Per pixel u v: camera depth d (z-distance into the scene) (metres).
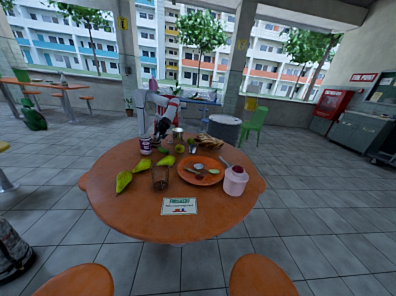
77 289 0.494
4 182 1.291
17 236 0.788
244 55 3.703
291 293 0.553
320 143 3.717
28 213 1.146
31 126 2.393
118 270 0.890
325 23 3.737
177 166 0.684
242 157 0.902
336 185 2.039
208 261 0.993
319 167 2.481
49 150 1.970
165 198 0.529
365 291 0.945
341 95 3.806
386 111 3.115
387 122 2.840
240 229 1.241
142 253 0.989
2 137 2.128
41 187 1.391
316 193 1.819
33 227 1.056
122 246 1.013
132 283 0.844
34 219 1.109
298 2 3.301
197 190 0.587
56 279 0.509
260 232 1.238
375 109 3.298
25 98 3.533
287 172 2.201
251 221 1.328
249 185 0.657
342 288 0.945
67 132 2.536
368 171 2.570
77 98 3.856
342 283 0.971
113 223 0.422
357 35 3.734
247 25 3.408
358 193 1.928
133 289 0.821
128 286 0.830
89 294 0.486
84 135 2.510
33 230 1.038
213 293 0.847
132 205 0.485
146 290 0.824
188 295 0.826
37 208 1.193
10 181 1.412
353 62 3.790
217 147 0.884
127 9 3.058
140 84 3.986
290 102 4.546
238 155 0.921
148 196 0.528
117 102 4.010
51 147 2.043
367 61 3.495
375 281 1.005
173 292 0.830
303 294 0.893
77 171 1.657
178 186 0.595
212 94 3.152
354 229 1.386
